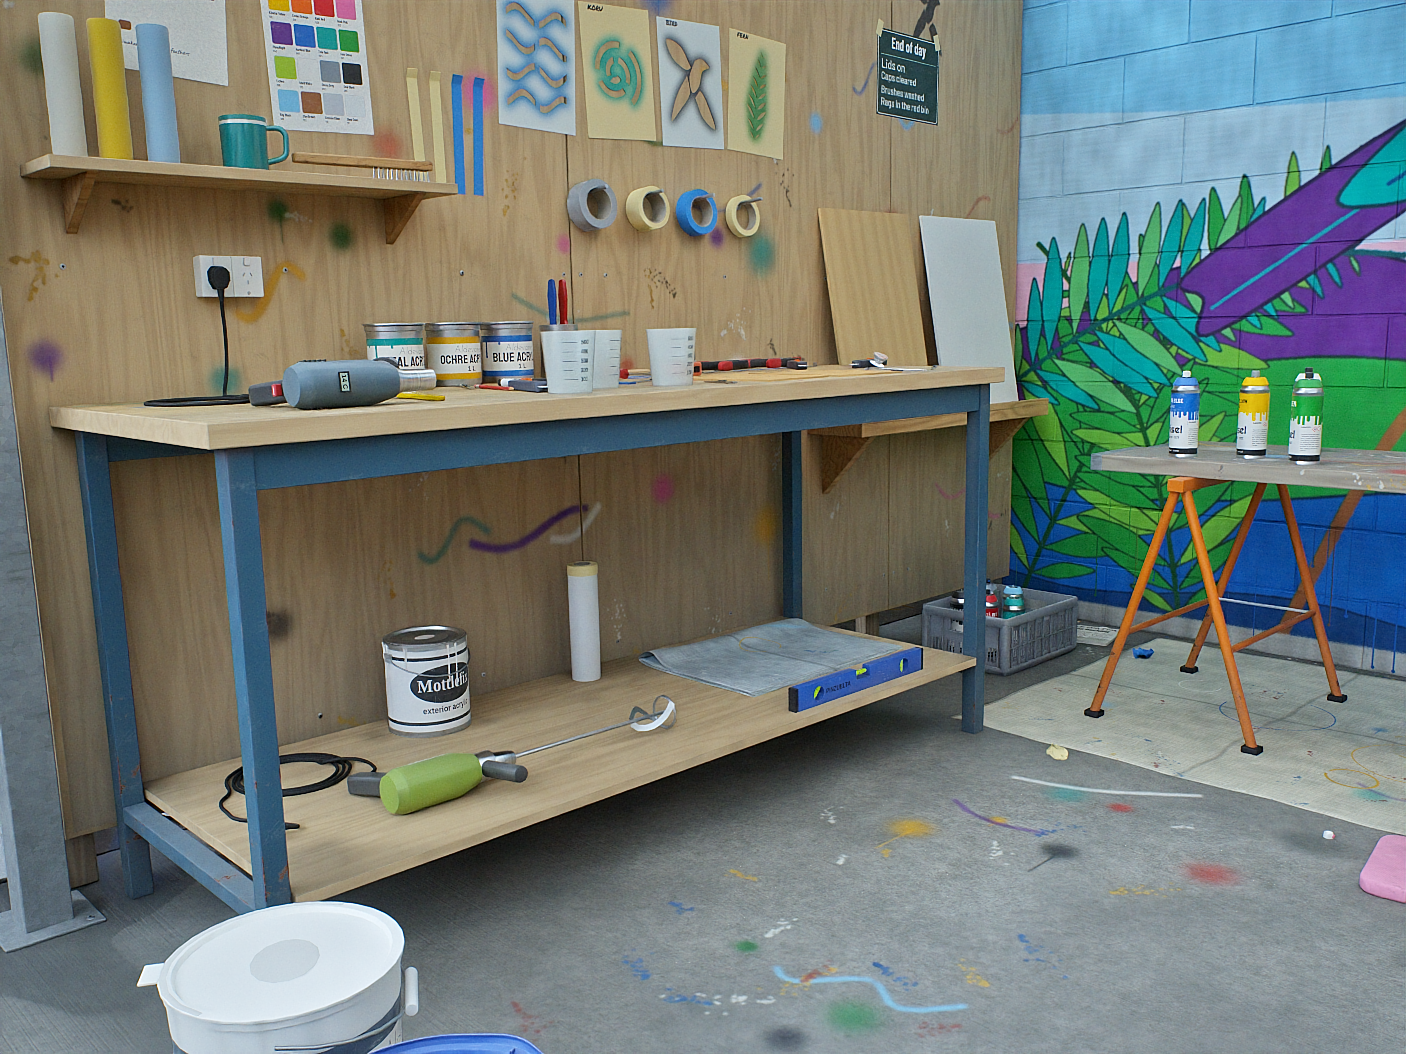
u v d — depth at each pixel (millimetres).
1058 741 2942
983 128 3881
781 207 3286
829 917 2100
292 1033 1348
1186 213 3671
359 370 1851
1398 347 3304
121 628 2153
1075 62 3862
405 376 1919
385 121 2467
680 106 3001
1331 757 2800
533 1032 1776
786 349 3362
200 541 2302
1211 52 3555
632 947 2013
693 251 3084
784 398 2365
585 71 2791
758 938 2034
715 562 3263
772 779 2741
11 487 1998
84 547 2161
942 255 3757
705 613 3258
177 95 2185
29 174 1997
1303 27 3368
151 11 2138
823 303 3447
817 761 2848
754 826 2487
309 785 2204
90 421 1936
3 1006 1875
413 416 1810
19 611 2027
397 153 2493
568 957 1985
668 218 3014
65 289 2094
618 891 2214
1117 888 2184
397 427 1793
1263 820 2463
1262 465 2769
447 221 2590
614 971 1939
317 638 2490
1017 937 2019
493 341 2559
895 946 1998
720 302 3169
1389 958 1929
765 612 3423
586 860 2345
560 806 2109
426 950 2018
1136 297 3820
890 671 2785
